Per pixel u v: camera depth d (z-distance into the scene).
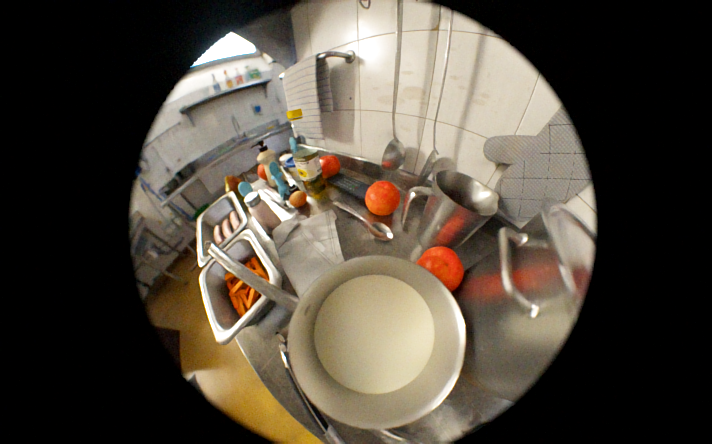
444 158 0.285
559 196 0.102
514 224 0.243
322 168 0.394
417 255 0.262
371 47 0.171
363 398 0.089
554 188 0.105
